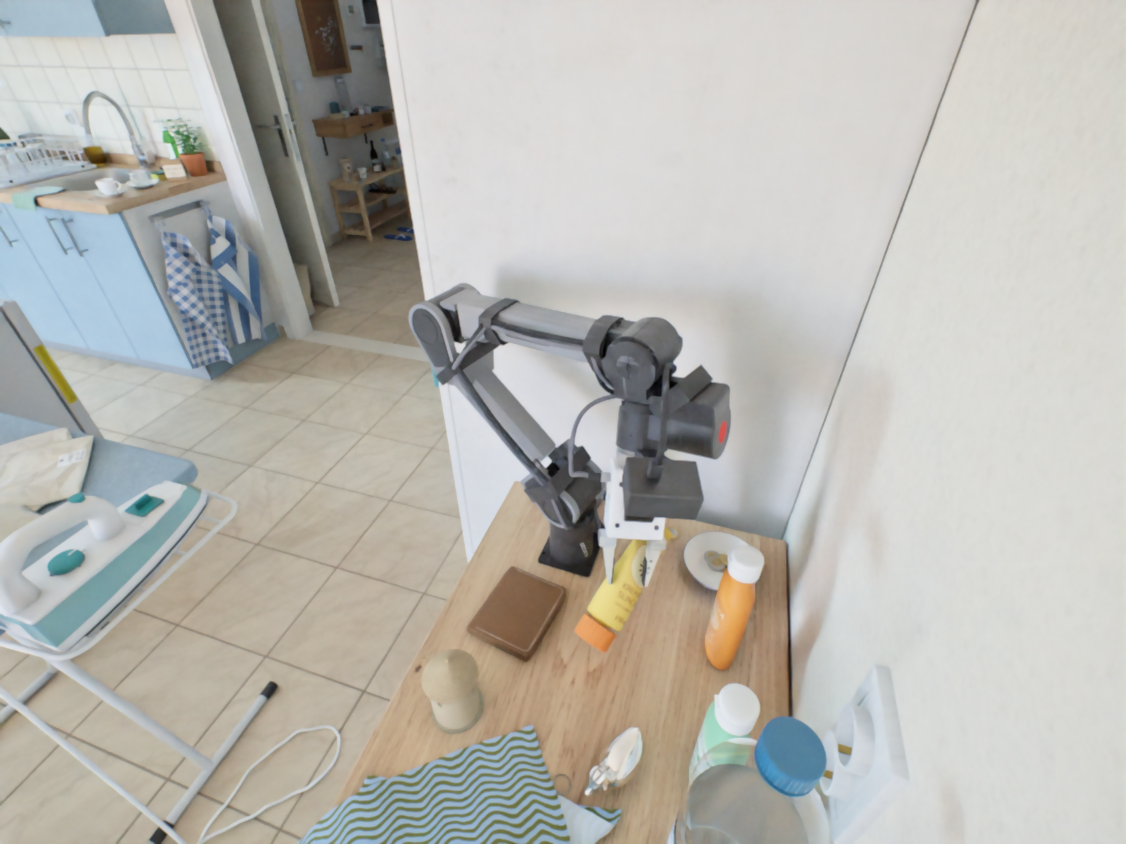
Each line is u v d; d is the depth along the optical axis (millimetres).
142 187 2371
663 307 715
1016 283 321
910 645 368
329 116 4157
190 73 2398
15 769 1340
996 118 389
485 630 687
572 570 776
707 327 712
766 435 778
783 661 671
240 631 1641
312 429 2451
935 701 323
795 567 751
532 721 614
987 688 276
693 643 691
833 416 699
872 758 369
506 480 1005
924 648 348
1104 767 198
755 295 668
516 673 660
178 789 1304
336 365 2905
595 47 572
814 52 519
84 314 2688
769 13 513
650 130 600
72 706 1463
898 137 536
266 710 1453
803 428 753
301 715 1442
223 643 1610
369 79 4545
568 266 723
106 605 703
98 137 2759
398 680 1517
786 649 684
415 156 702
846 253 610
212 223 2602
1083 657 218
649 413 570
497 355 845
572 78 595
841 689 483
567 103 611
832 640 533
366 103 4563
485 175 687
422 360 2944
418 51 628
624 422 584
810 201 592
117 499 861
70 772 1334
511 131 647
